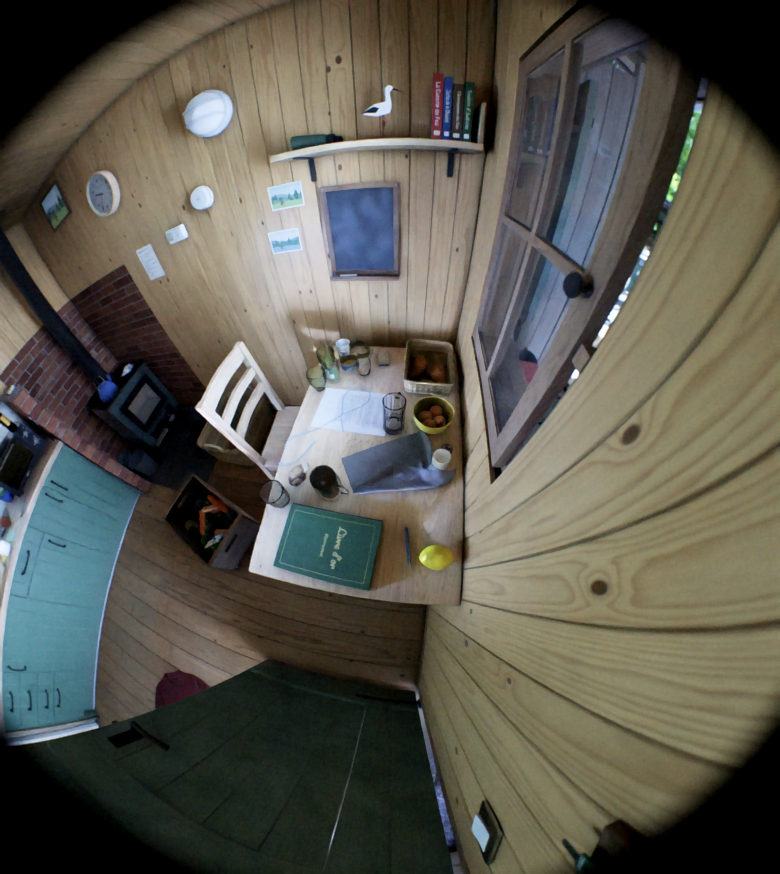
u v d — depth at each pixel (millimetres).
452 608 695
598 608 159
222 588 1237
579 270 222
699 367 90
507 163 361
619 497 171
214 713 404
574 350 263
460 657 498
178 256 840
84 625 737
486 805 108
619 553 156
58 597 616
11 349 501
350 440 919
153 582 1194
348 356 1136
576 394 256
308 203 702
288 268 960
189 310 1146
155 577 1216
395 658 1054
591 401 226
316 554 680
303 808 157
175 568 1273
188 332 1296
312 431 945
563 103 108
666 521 113
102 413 1210
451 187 614
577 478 243
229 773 195
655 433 136
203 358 1507
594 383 220
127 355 1476
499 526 465
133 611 1044
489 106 326
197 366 1583
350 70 255
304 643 1093
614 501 177
